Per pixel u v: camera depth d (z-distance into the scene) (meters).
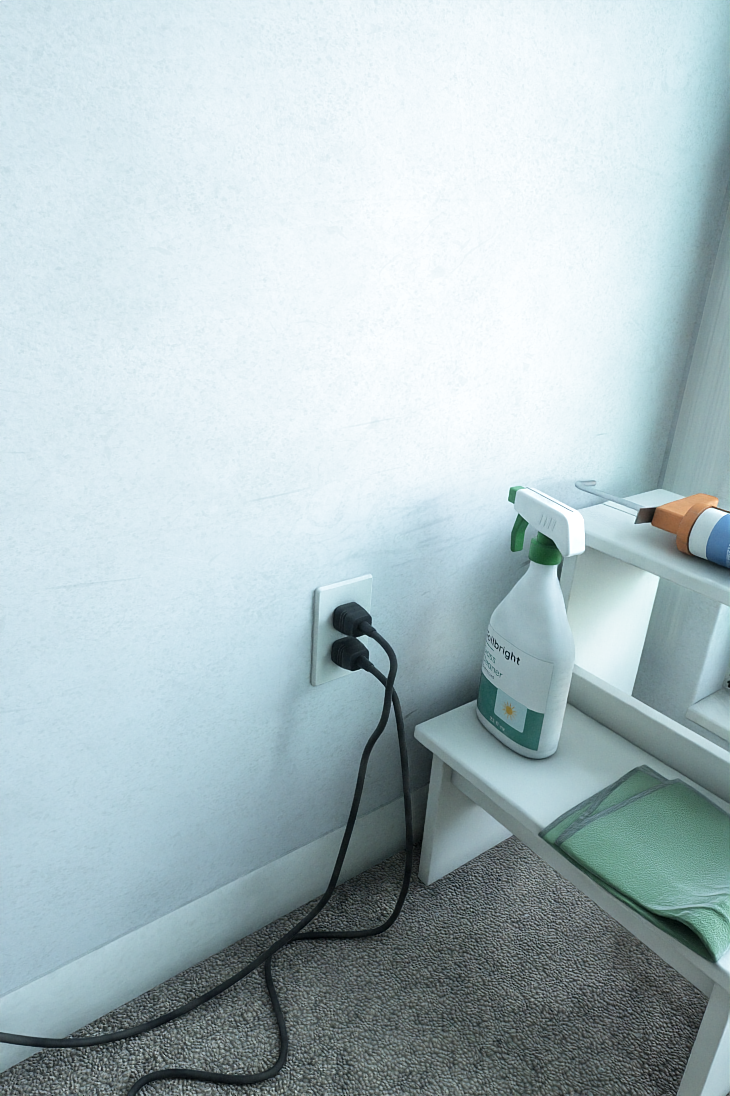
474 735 0.856
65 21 0.464
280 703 0.776
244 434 0.639
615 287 0.865
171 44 0.503
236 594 0.693
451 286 0.719
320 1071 0.729
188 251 0.557
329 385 0.674
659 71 0.786
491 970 0.838
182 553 0.644
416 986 0.815
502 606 0.821
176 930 0.786
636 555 0.803
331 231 0.622
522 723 0.812
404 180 0.647
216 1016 0.770
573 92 0.726
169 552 0.636
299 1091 0.711
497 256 0.741
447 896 0.925
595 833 0.717
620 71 0.753
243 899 0.831
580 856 0.694
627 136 0.791
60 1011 0.728
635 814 0.745
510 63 0.671
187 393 0.595
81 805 0.672
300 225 0.604
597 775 0.808
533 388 0.841
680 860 0.695
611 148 0.783
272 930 0.865
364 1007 0.790
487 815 0.964
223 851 0.802
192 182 0.542
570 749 0.845
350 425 0.704
